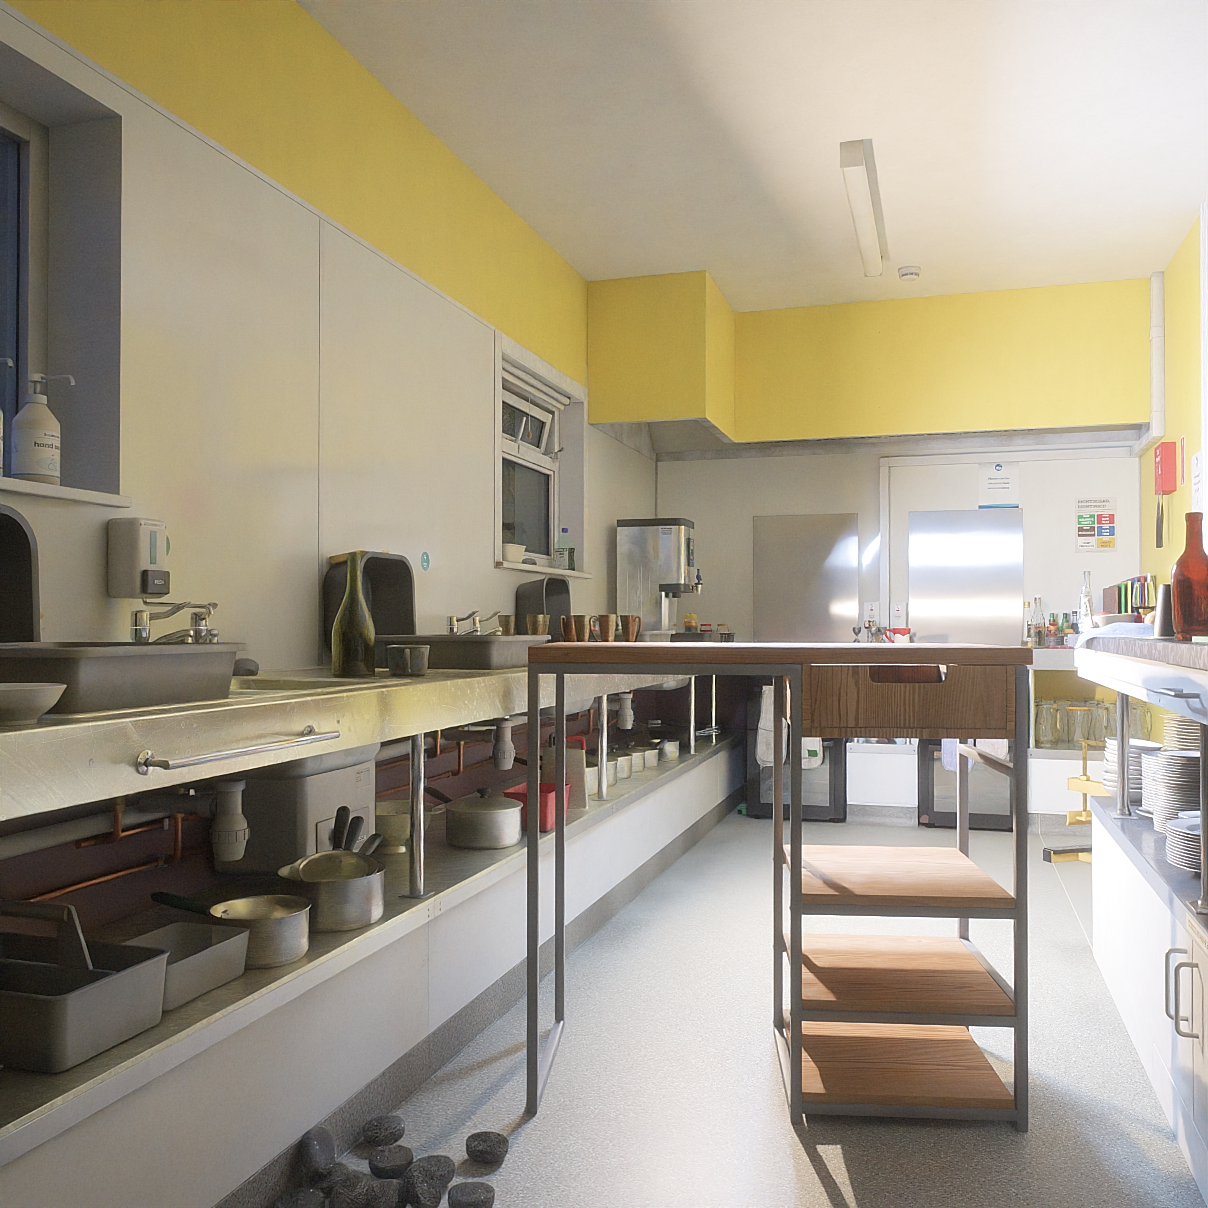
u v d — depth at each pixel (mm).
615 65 3266
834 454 6262
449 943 2586
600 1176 2042
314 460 3002
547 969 3215
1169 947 2246
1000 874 4509
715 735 5682
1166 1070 2287
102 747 1375
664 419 5201
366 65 3267
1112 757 3270
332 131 3104
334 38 3116
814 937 2710
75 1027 1516
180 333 2476
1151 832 2815
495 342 4206
